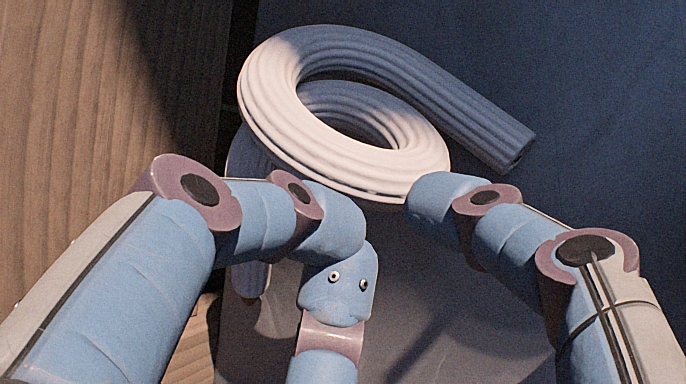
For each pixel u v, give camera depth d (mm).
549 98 205
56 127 196
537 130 207
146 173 71
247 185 91
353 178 148
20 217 184
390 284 238
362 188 148
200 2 260
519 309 210
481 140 196
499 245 95
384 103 188
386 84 219
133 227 59
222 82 286
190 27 256
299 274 263
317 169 148
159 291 54
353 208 122
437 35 228
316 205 110
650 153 186
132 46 225
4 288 179
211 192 77
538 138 207
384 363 240
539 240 87
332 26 212
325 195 114
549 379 204
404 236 235
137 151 238
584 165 198
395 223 237
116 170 228
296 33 197
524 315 209
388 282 239
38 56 181
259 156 197
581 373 58
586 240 80
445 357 226
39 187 192
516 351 211
